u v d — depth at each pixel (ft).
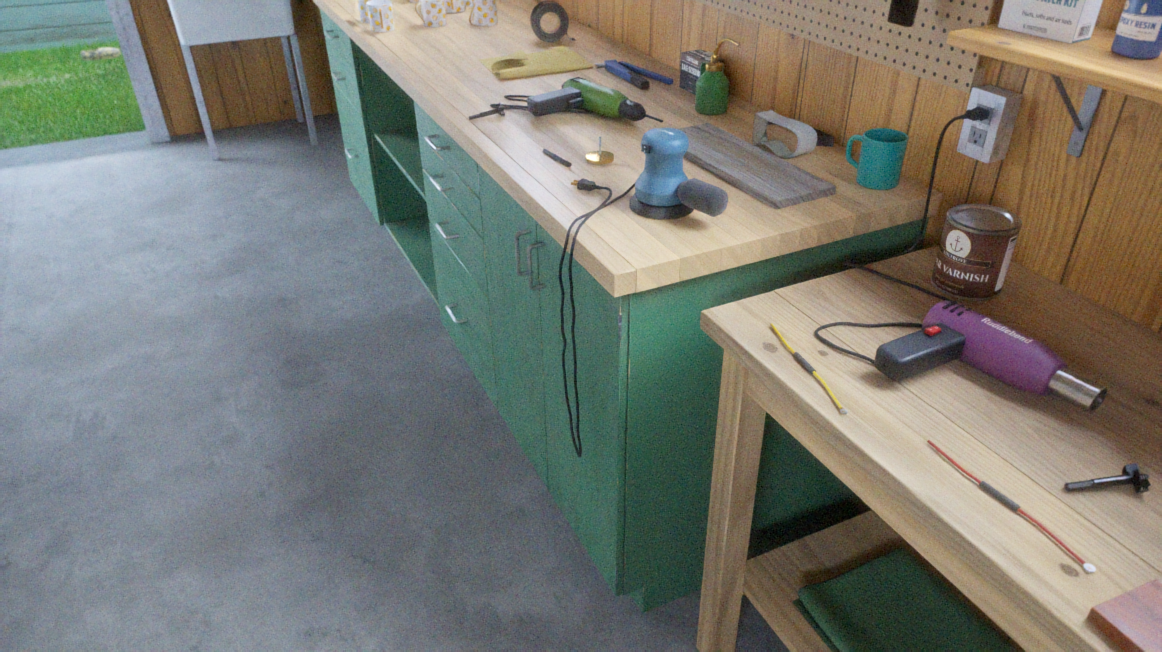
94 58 19.287
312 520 7.018
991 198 4.933
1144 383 3.887
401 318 9.702
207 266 10.847
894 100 5.420
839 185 5.372
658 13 7.747
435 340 9.299
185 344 9.309
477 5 9.088
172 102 14.769
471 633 6.050
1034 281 4.689
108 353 9.183
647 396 5.061
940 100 5.094
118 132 15.142
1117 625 2.716
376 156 10.577
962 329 3.937
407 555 6.676
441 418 8.132
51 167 13.793
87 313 9.899
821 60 5.941
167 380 8.740
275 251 11.180
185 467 7.603
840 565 5.606
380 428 8.019
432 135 7.236
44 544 6.861
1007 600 3.001
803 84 6.170
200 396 8.498
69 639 6.090
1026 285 4.653
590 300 4.999
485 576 6.484
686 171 5.614
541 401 6.404
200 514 7.104
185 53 13.055
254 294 10.221
